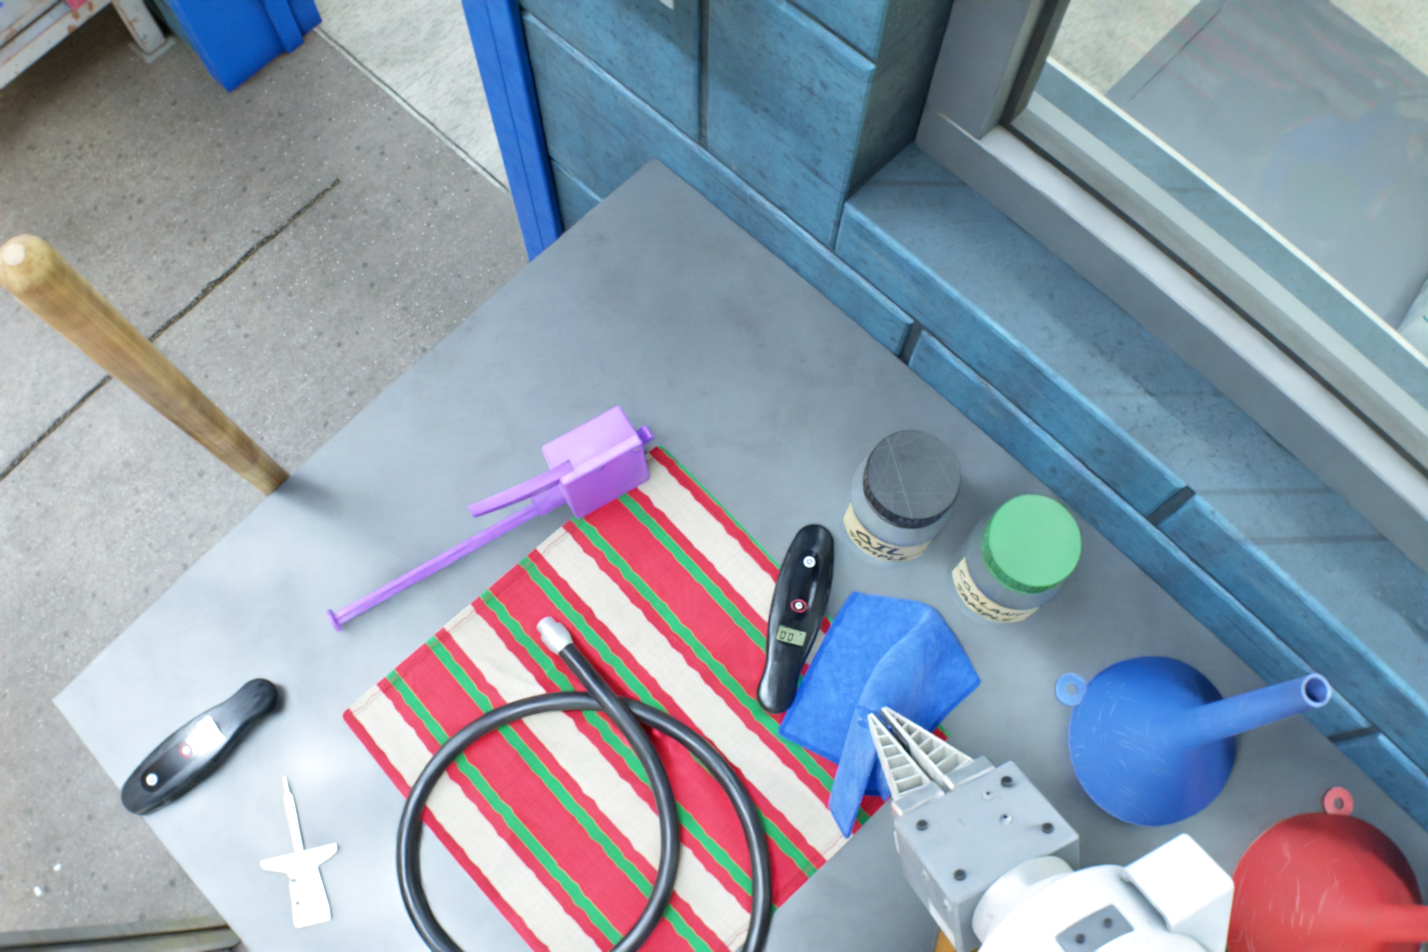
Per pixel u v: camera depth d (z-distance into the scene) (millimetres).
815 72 628
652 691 735
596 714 730
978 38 609
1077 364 680
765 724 728
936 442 683
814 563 743
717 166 808
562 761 720
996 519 667
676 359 812
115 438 1739
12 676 1614
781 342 817
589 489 738
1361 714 677
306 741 725
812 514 775
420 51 1980
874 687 667
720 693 734
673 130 818
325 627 750
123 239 1859
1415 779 668
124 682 737
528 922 688
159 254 1848
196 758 702
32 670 1617
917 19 586
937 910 538
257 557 766
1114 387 675
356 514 776
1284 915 648
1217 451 661
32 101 1963
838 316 823
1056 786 714
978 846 529
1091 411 672
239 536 771
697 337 818
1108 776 692
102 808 1552
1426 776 663
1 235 1867
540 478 713
